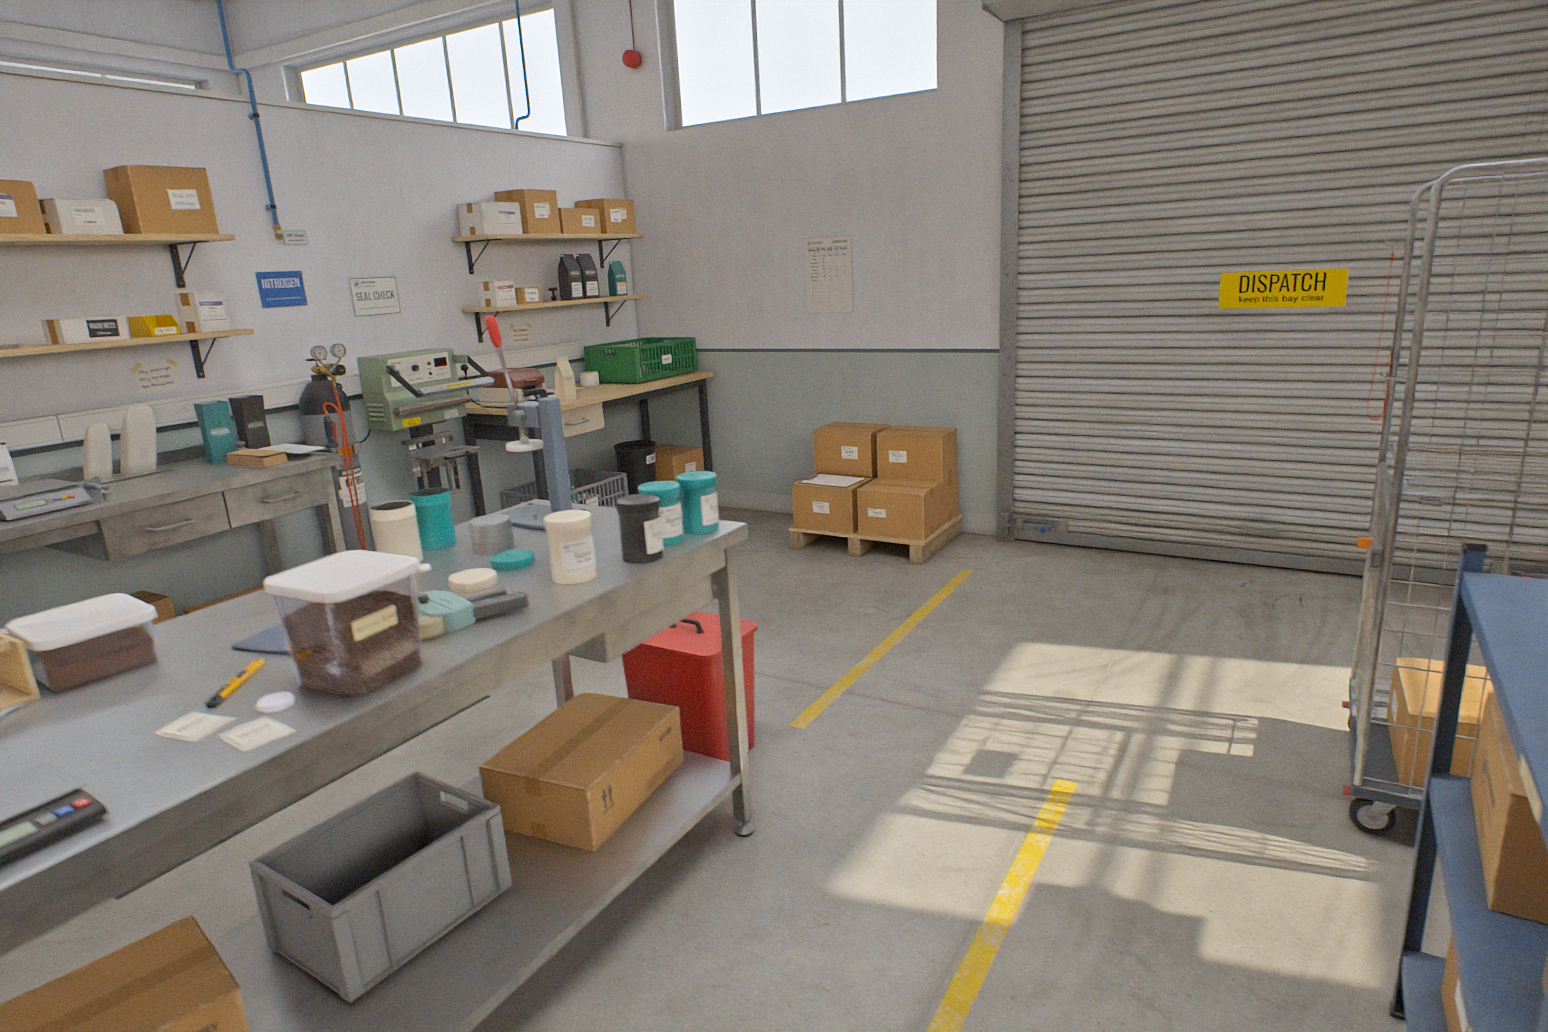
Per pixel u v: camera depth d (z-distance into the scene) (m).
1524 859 1.332
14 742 1.387
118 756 1.328
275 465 3.474
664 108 5.560
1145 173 4.252
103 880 1.162
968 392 5.024
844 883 2.344
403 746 3.157
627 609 2.018
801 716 3.217
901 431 5.015
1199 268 4.246
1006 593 4.271
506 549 2.223
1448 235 3.750
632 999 2.007
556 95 6.099
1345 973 1.974
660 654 2.821
